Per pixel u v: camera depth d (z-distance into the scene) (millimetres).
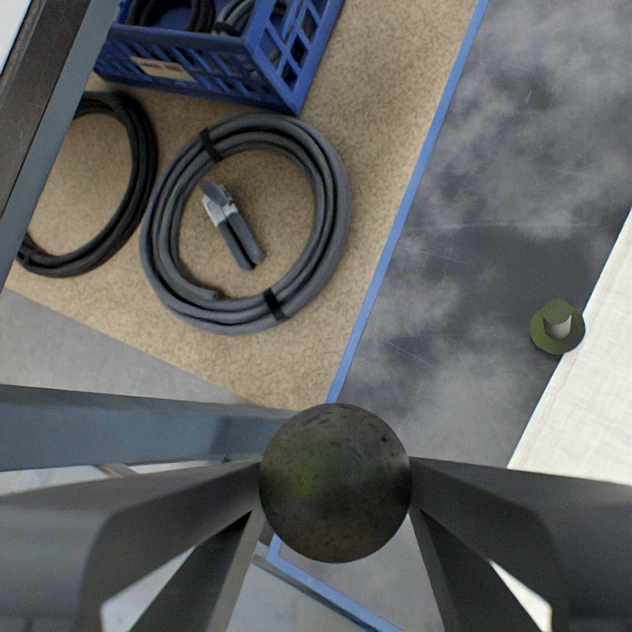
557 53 404
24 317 1430
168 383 1213
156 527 68
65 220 1117
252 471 112
